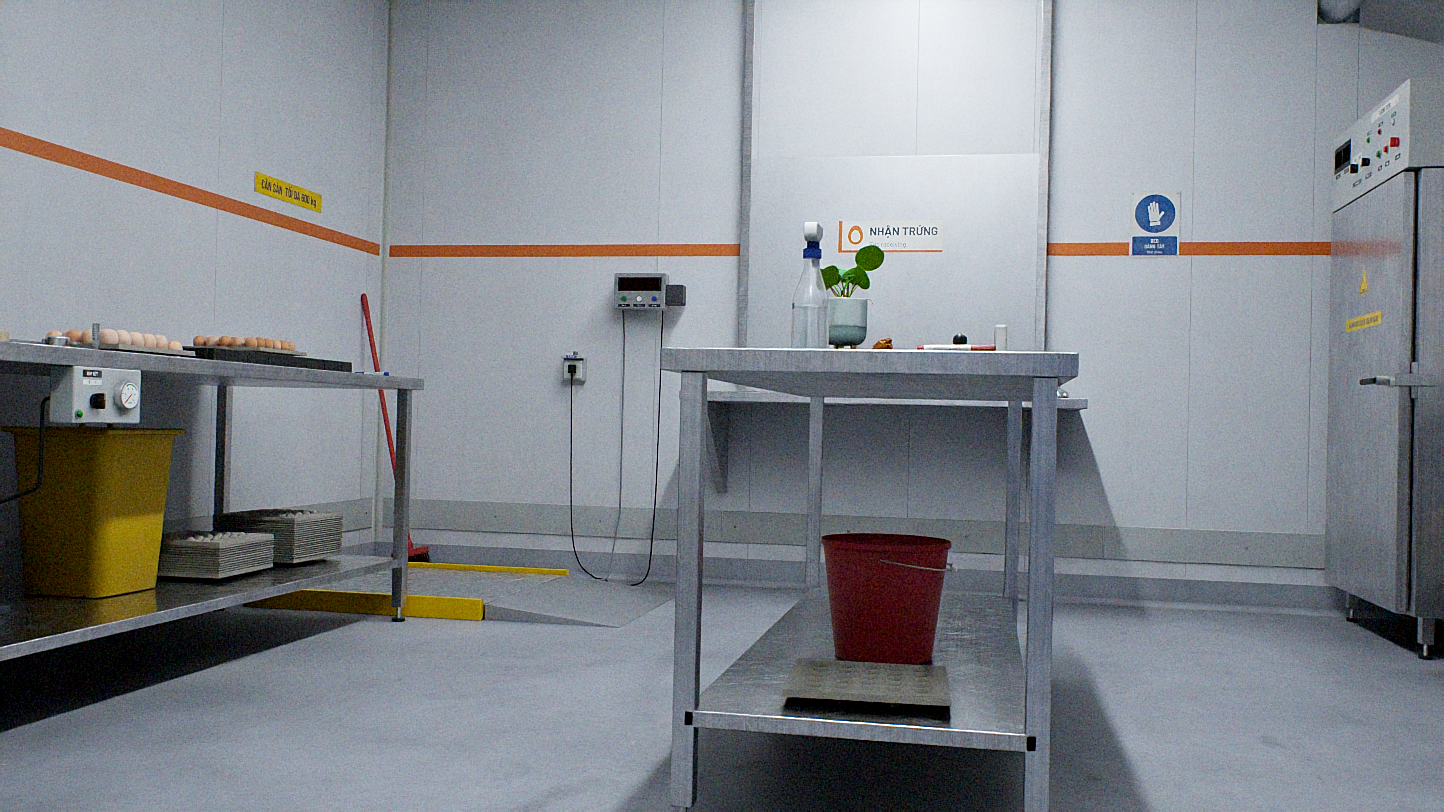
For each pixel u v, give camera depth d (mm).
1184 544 5137
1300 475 5060
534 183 5731
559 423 5689
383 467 5857
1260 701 3365
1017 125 5305
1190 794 2478
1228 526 5111
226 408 4449
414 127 5854
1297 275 5074
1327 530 4921
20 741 2652
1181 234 5166
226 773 2456
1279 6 5105
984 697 2312
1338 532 4771
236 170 4712
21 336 3674
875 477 5400
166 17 4290
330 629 4123
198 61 4469
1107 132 5231
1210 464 5129
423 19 5854
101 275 4002
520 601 4541
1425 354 4067
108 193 4025
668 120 5610
